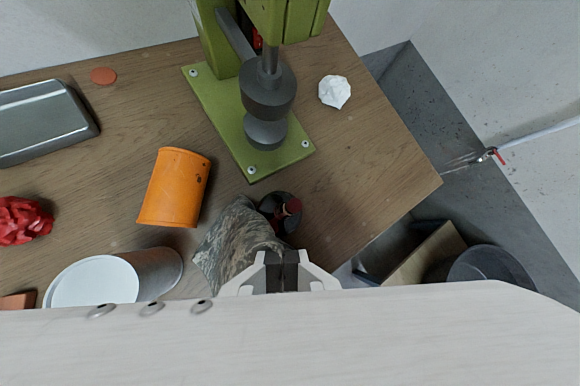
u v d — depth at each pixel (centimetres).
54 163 24.5
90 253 23.4
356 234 32.9
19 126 24.2
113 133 27.0
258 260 9.7
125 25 27.8
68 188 24.3
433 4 67.2
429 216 119.7
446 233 102.5
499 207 84.3
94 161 25.6
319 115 36.6
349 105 39.0
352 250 32.1
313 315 5.3
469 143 81.8
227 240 19.5
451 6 65.9
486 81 67.9
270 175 30.7
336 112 37.8
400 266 91.2
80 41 26.8
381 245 122.0
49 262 22.3
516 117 66.1
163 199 21.0
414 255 94.4
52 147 24.0
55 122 25.3
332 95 34.5
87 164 25.4
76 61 27.9
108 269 15.9
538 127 62.9
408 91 92.5
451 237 102.8
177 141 28.9
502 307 5.8
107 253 23.8
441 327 5.1
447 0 66.0
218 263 19.4
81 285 15.3
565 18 49.6
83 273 15.5
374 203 35.3
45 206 23.3
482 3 59.9
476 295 6.3
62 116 25.6
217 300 5.9
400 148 39.9
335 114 37.6
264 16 11.1
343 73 40.6
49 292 14.5
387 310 5.6
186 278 25.3
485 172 82.1
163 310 5.4
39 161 24.1
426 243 97.8
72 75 27.3
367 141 38.1
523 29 55.9
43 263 22.1
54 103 25.7
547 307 5.8
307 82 37.7
